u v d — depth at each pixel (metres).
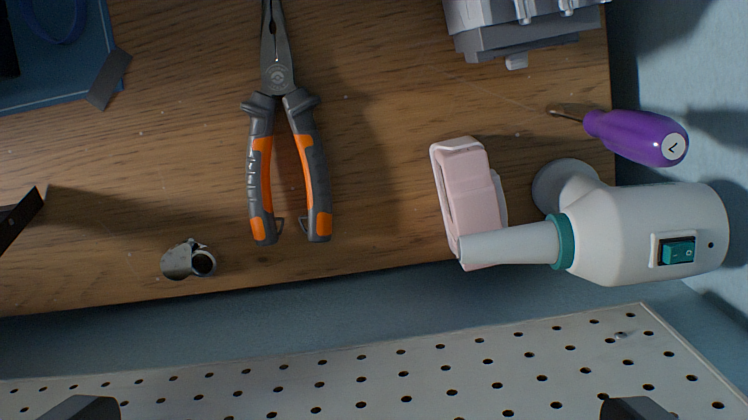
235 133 0.439
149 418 0.306
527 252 0.317
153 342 0.458
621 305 0.348
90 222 0.459
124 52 0.420
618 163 0.509
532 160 0.444
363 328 0.431
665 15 0.377
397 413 0.281
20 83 0.425
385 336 0.413
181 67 0.425
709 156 0.352
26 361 0.450
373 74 0.426
